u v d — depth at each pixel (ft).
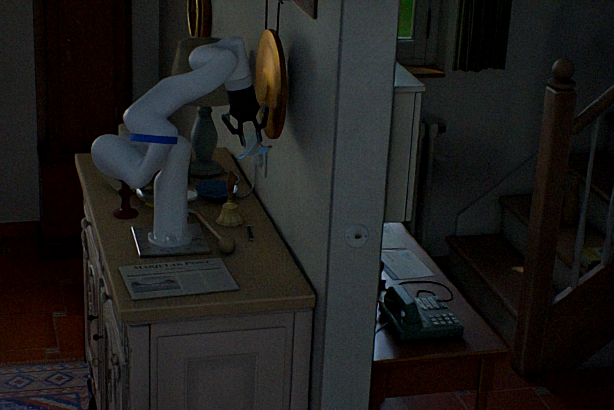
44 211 18.938
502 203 18.983
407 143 10.893
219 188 13.153
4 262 19.055
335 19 10.148
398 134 10.838
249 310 10.898
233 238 11.724
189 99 10.714
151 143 10.422
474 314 12.560
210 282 11.097
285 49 11.773
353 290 10.967
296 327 11.166
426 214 18.439
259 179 13.135
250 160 13.504
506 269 18.110
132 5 19.022
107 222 12.300
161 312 10.691
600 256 16.771
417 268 13.503
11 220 19.831
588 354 16.652
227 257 11.665
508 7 17.686
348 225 10.713
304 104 11.224
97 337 12.542
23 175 19.602
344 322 11.068
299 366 11.327
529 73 18.556
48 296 18.069
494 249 18.753
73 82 18.411
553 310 16.240
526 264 16.093
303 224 11.492
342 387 11.321
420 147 18.000
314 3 10.618
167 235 11.697
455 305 12.728
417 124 10.855
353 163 10.503
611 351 16.763
